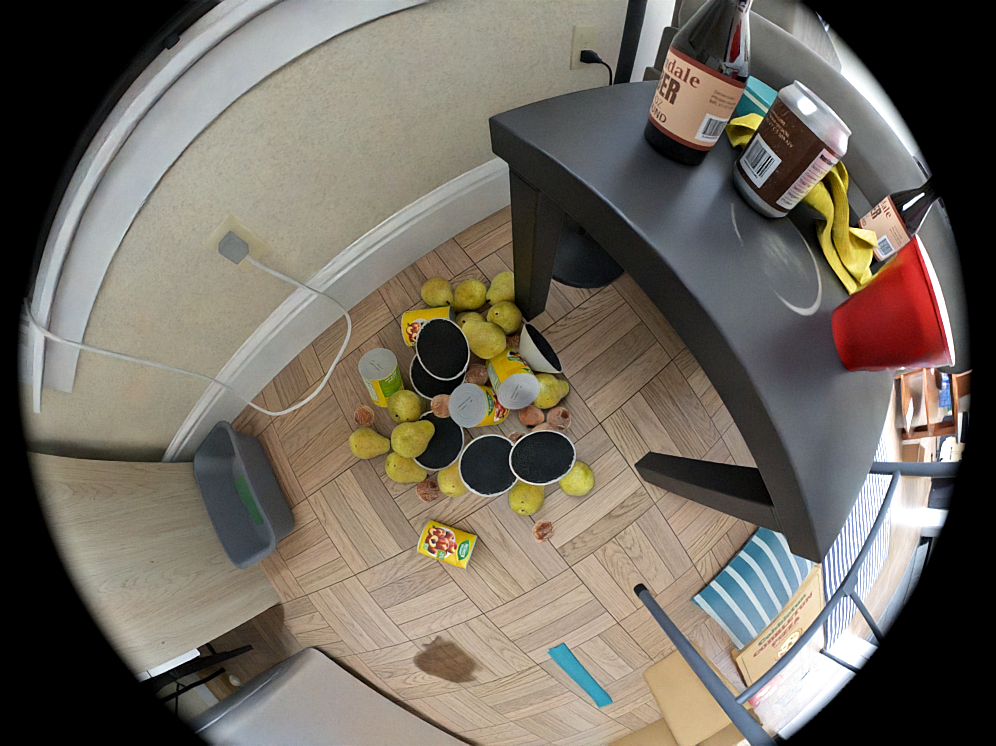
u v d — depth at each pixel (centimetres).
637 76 49.0
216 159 19.4
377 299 66.5
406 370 62.1
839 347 12.1
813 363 12.7
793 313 13.6
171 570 25.0
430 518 55.0
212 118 13.7
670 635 28.6
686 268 15.0
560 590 49.2
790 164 9.3
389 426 59.8
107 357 19.1
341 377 63.2
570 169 17.2
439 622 49.0
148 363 26.1
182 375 40.0
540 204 26.7
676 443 53.9
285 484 58.7
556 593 49.1
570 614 47.5
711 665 27.5
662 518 50.6
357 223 48.6
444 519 54.8
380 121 32.6
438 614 49.6
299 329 59.1
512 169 25.0
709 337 15.4
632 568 48.7
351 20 13.9
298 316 55.6
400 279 67.1
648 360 58.2
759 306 14.0
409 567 52.7
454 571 52.0
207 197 22.5
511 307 54.9
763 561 36.7
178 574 26.2
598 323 60.8
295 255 44.3
